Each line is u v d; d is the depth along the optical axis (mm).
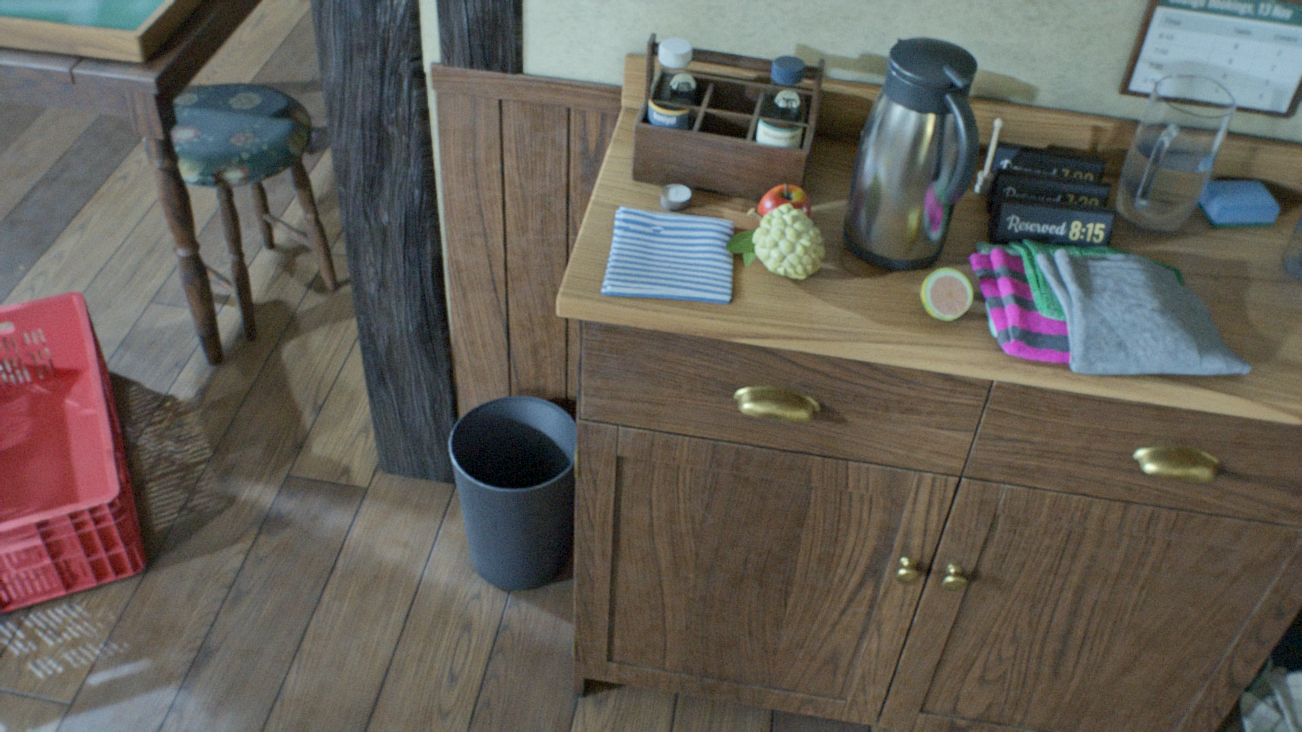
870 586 1729
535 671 2104
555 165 1875
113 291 2772
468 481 2026
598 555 1769
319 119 3340
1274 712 2092
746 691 1943
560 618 2187
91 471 2357
